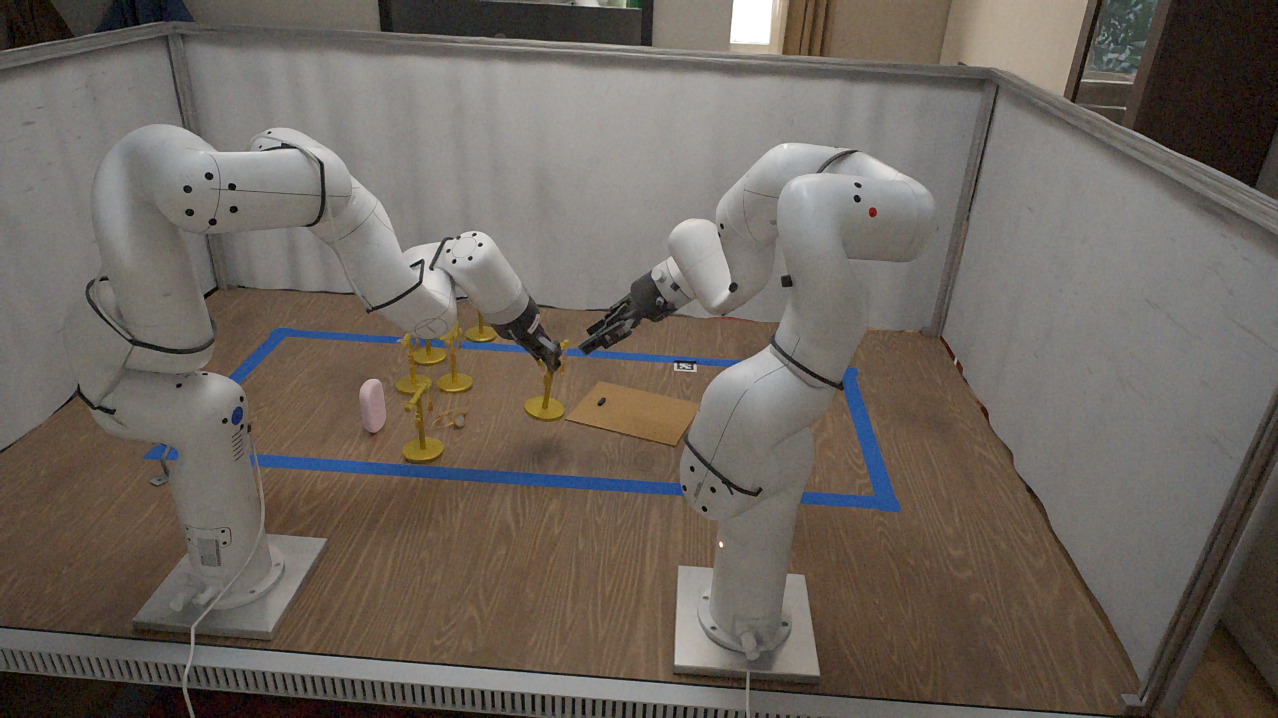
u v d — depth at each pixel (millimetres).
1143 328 1125
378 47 1764
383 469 1395
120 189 868
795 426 864
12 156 1377
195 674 1037
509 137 1829
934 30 5534
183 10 2051
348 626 1087
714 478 893
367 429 1474
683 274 1179
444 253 1141
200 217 824
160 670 1034
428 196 1899
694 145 1815
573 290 1982
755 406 831
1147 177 1133
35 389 1448
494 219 1922
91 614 1082
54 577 1137
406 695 1028
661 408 1608
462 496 1341
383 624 1093
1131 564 1113
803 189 804
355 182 1011
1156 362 1090
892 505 1373
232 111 1837
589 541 1259
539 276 1988
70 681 2005
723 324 1968
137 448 1414
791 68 1731
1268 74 2234
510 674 1034
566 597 1153
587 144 1832
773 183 912
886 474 1452
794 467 956
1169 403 1054
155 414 967
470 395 1623
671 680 1034
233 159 830
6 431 1396
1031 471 1434
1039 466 1410
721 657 1050
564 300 1994
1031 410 1437
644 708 1019
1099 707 1026
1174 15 2184
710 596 1103
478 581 1172
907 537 1302
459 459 1432
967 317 1816
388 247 1037
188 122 1828
